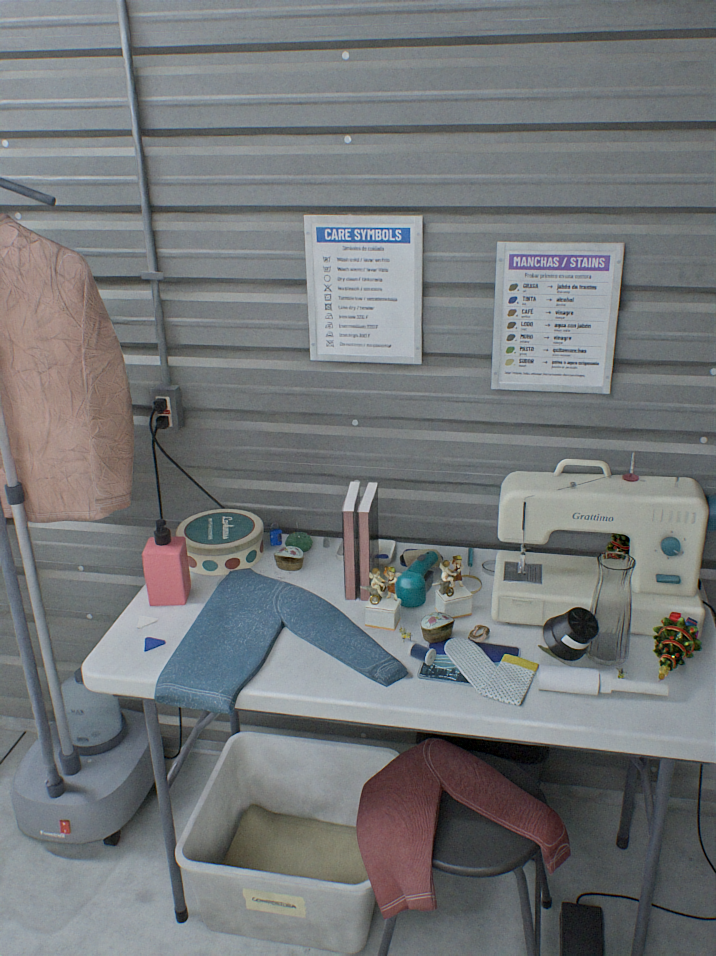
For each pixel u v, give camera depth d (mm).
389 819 1659
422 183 1755
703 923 1967
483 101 1673
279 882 1814
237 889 1875
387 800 1697
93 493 1867
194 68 1763
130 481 1837
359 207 1805
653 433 1894
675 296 1768
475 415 1936
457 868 1574
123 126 1824
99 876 2121
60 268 1658
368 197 1788
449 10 1620
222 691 1561
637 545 1666
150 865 2147
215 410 2072
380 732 2359
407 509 2065
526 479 1715
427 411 1954
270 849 2133
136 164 1833
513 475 1739
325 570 1966
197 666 1616
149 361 2044
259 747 2217
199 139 1824
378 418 2001
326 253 1846
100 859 2167
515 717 1501
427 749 1818
